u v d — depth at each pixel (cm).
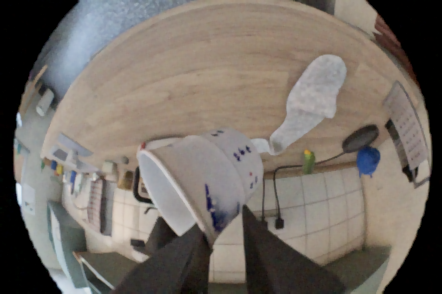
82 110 16.3
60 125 16.8
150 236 24.5
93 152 36.4
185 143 8.3
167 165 5.9
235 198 7.8
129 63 11.8
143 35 8.8
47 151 29.2
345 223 42.1
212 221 6.2
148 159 9.2
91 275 20.9
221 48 12.2
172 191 12.6
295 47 10.8
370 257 15.6
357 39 5.0
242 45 11.7
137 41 9.2
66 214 59.5
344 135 28.5
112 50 8.8
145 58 11.9
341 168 54.0
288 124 24.9
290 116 22.5
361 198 44.2
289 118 23.0
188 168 6.5
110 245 53.1
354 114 19.5
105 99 16.2
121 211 63.0
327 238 42.1
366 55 6.2
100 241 54.3
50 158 41.9
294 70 14.1
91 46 40.7
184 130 28.3
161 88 17.2
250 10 7.4
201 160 7.3
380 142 29.6
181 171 6.2
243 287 37.6
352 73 10.8
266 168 55.1
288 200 54.7
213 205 6.4
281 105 21.1
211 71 15.3
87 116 18.5
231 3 6.7
